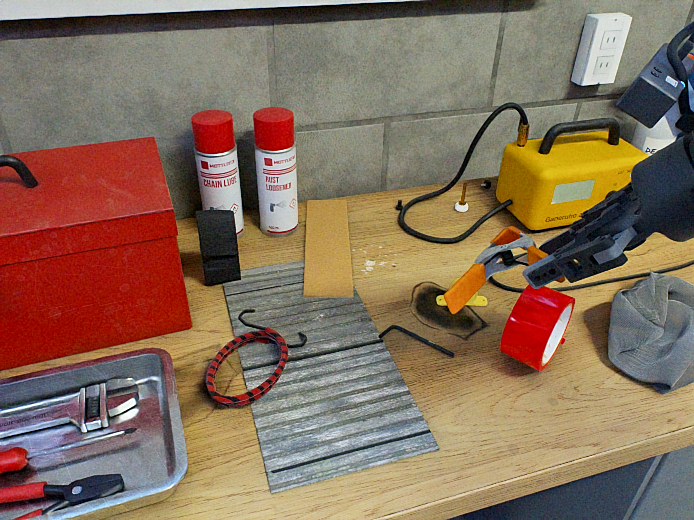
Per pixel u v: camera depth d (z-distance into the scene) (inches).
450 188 41.20
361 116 39.41
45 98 32.80
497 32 38.98
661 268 36.00
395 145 41.51
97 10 30.09
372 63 37.53
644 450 25.78
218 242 31.50
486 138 43.58
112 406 25.43
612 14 40.33
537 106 43.44
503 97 42.01
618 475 31.74
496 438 25.32
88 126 34.36
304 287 33.25
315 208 40.73
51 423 24.89
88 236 25.54
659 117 15.73
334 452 24.43
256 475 23.58
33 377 25.53
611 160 37.24
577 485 35.62
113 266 26.87
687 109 16.79
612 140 38.79
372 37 36.57
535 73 41.70
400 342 30.11
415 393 27.31
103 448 24.29
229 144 34.17
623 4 40.74
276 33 34.65
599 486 33.52
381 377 27.95
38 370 27.98
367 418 25.92
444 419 26.10
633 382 28.18
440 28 37.60
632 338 29.43
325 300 32.60
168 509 22.30
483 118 42.50
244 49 34.61
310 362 28.66
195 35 33.35
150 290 28.30
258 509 22.38
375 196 42.65
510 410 26.61
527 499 41.90
